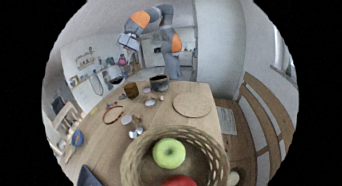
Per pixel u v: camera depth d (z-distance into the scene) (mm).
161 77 467
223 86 803
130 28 241
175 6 981
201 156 156
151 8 252
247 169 173
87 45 1046
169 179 87
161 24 469
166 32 529
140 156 151
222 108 674
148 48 3638
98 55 1656
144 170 134
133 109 341
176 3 831
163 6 306
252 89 444
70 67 727
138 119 274
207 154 143
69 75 767
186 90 438
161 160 113
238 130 446
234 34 394
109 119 291
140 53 4024
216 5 238
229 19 302
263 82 286
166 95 413
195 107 306
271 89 200
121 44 258
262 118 268
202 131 152
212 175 95
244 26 262
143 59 4457
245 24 235
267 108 242
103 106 381
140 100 396
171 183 75
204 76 811
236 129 460
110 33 1706
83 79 1264
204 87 454
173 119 279
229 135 439
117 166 134
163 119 283
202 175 113
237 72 633
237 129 457
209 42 562
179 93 418
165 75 445
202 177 109
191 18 1749
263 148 170
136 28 254
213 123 242
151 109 332
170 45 624
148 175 123
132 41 294
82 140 155
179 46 631
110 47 2031
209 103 317
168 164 109
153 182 108
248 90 481
